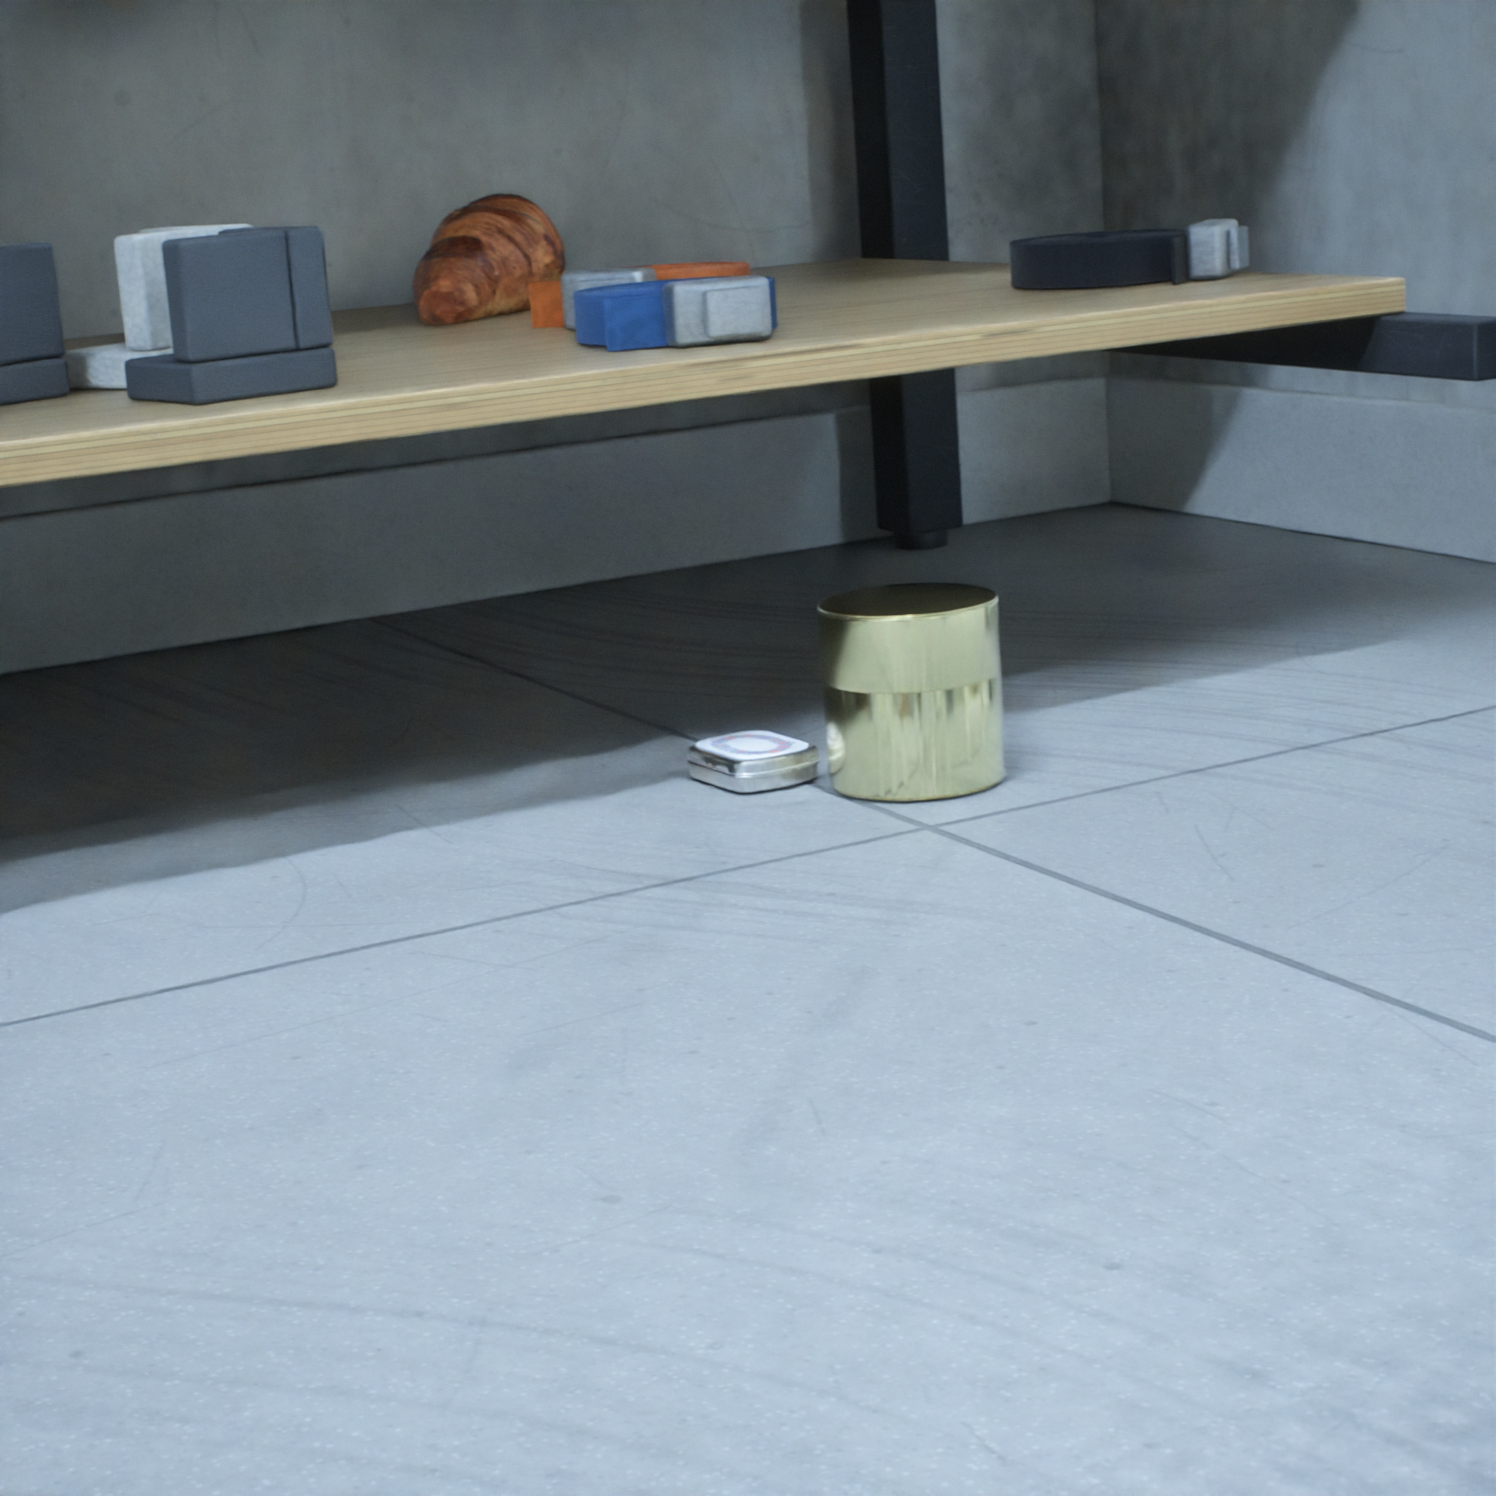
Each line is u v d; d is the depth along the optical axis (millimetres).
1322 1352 674
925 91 1819
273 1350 716
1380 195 1739
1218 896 1051
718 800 1249
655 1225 779
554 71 1783
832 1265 744
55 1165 857
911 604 1223
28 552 1662
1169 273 1457
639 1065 911
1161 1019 919
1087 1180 790
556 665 1580
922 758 1213
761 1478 632
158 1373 707
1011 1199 780
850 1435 649
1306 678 1412
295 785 1334
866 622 1204
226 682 1598
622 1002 976
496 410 1167
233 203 1697
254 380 1170
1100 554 1820
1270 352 1470
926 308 1398
